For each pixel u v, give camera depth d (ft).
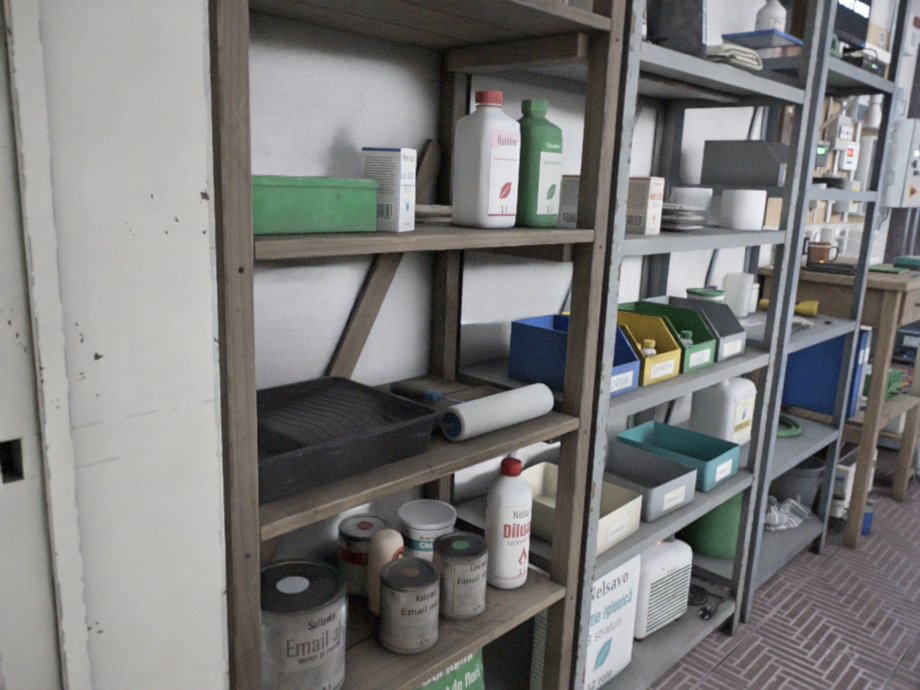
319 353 4.617
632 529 5.411
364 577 4.449
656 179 4.941
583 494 4.622
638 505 5.414
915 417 10.075
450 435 3.953
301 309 4.462
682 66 4.560
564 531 4.648
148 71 2.035
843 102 9.825
